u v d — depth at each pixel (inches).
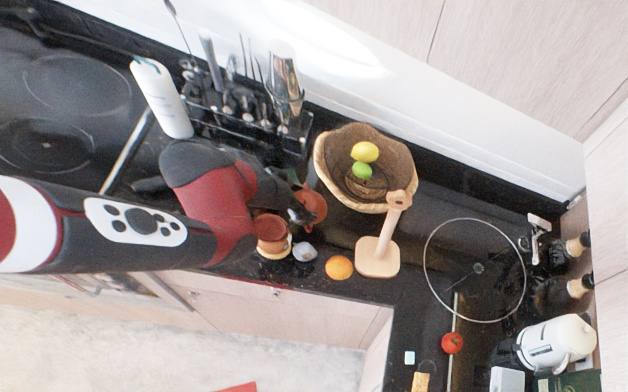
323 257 37.22
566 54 25.52
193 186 20.52
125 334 53.51
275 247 30.92
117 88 32.86
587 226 50.39
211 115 36.20
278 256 32.81
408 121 40.74
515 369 44.27
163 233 15.77
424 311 40.82
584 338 38.21
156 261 16.04
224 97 33.36
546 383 41.60
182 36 31.08
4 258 10.99
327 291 36.31
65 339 50.29
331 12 23.51
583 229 51.14
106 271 14.51
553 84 27.79
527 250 51.87
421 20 23.75
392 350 37.59
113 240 13.74
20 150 28.18
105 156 30.75
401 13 23.39
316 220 34.41
